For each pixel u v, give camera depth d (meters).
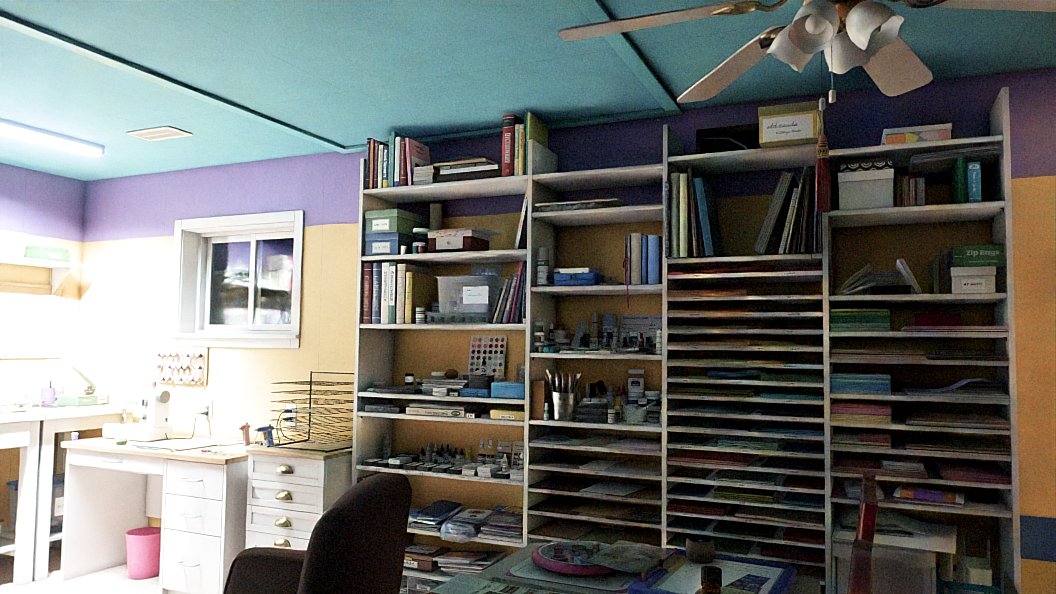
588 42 2.553
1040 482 2.644
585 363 3.376
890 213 2.654
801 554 2.674
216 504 3.545
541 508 3.113
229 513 3.545
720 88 2.319
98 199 4.814
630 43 2.532
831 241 2.979
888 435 2.683
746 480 2.779
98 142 3.918
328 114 3.392
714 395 2.823
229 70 2.858
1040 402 2.658
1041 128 2.707
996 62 2.673
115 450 3.818
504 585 1.634
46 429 4.011
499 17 2.368
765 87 2.966
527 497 3.135
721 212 3.166
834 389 2.670
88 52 2.646
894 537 2.530
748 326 2.833
